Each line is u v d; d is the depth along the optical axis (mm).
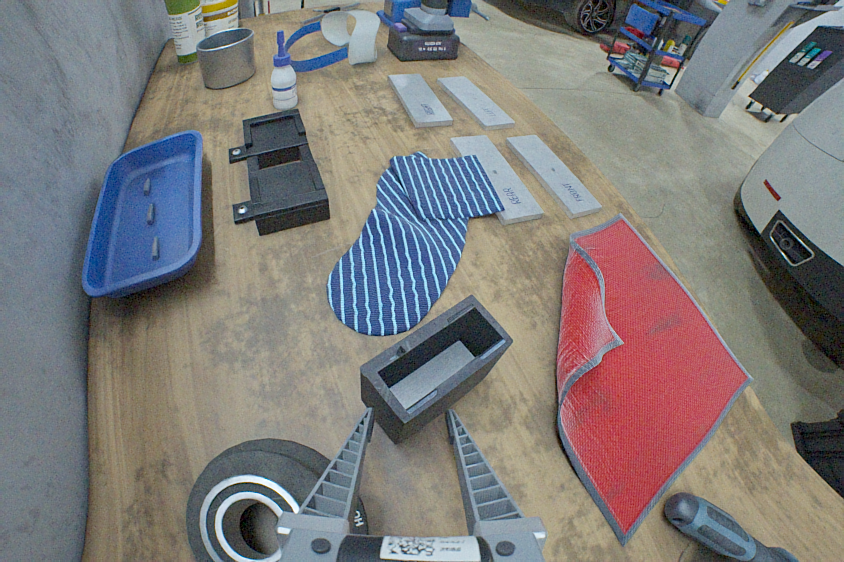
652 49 2470
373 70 549
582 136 2197
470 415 270
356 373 279
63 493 178
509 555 93
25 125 216
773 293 1681
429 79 547
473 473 165
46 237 222
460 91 519
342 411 262
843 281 1099
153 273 258
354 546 82
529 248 368
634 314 337
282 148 383
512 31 3308
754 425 277
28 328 187
